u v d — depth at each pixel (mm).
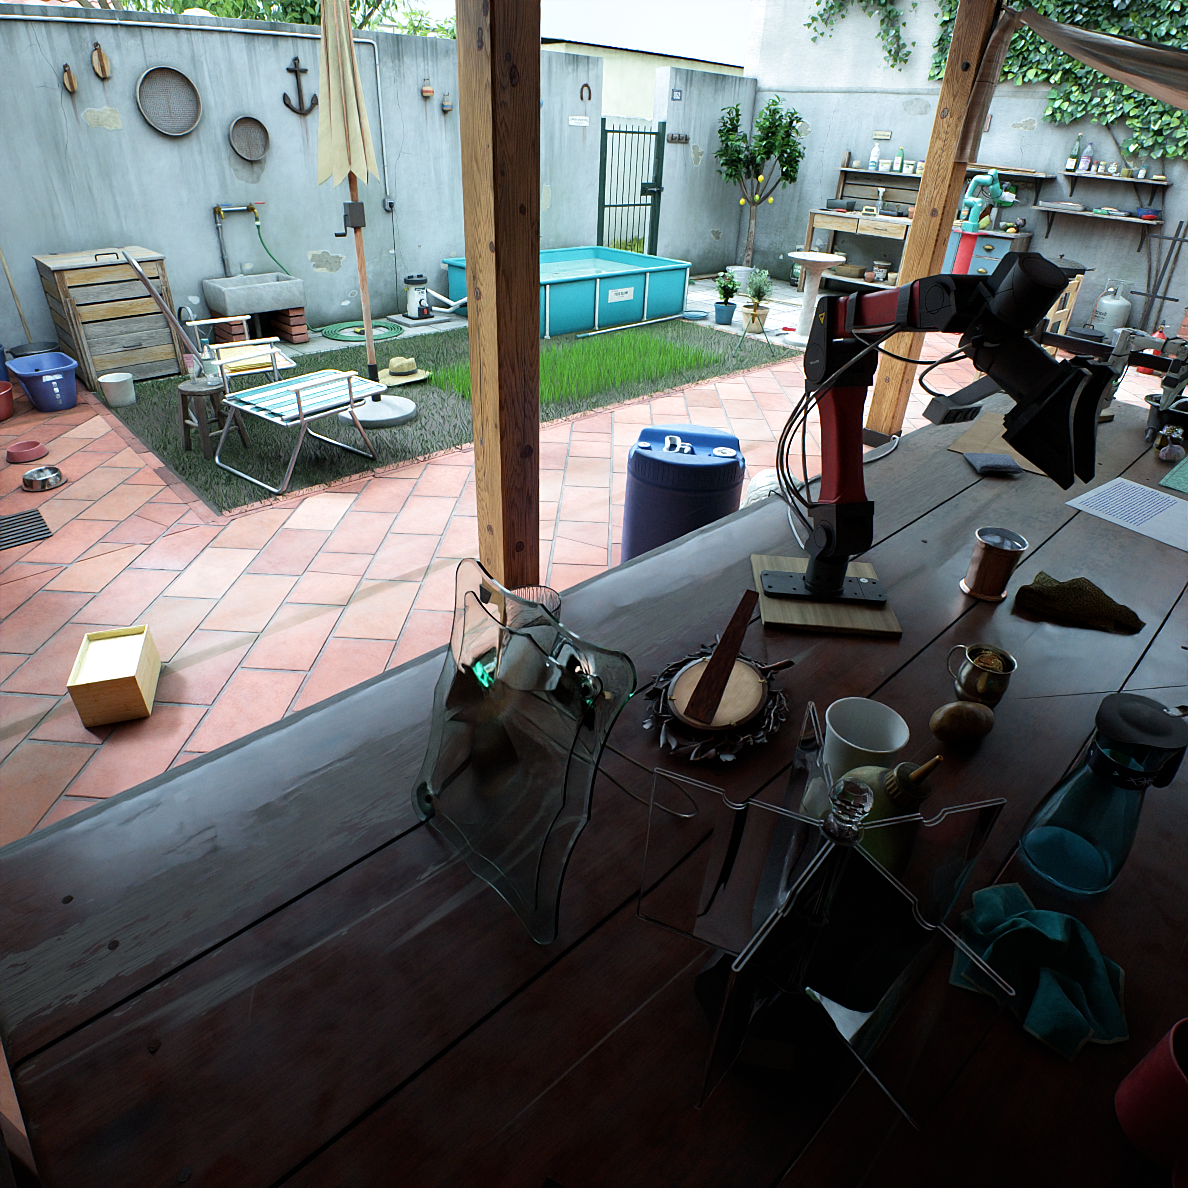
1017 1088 585
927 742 938
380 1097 569
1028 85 6350
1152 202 6010
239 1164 523
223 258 5254
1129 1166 535
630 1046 610
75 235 4613
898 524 1472
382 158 5762
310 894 722
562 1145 545
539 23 1672
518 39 1655
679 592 1224
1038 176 6311
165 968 648
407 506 3232
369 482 3441
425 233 6283
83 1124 537
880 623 1146
